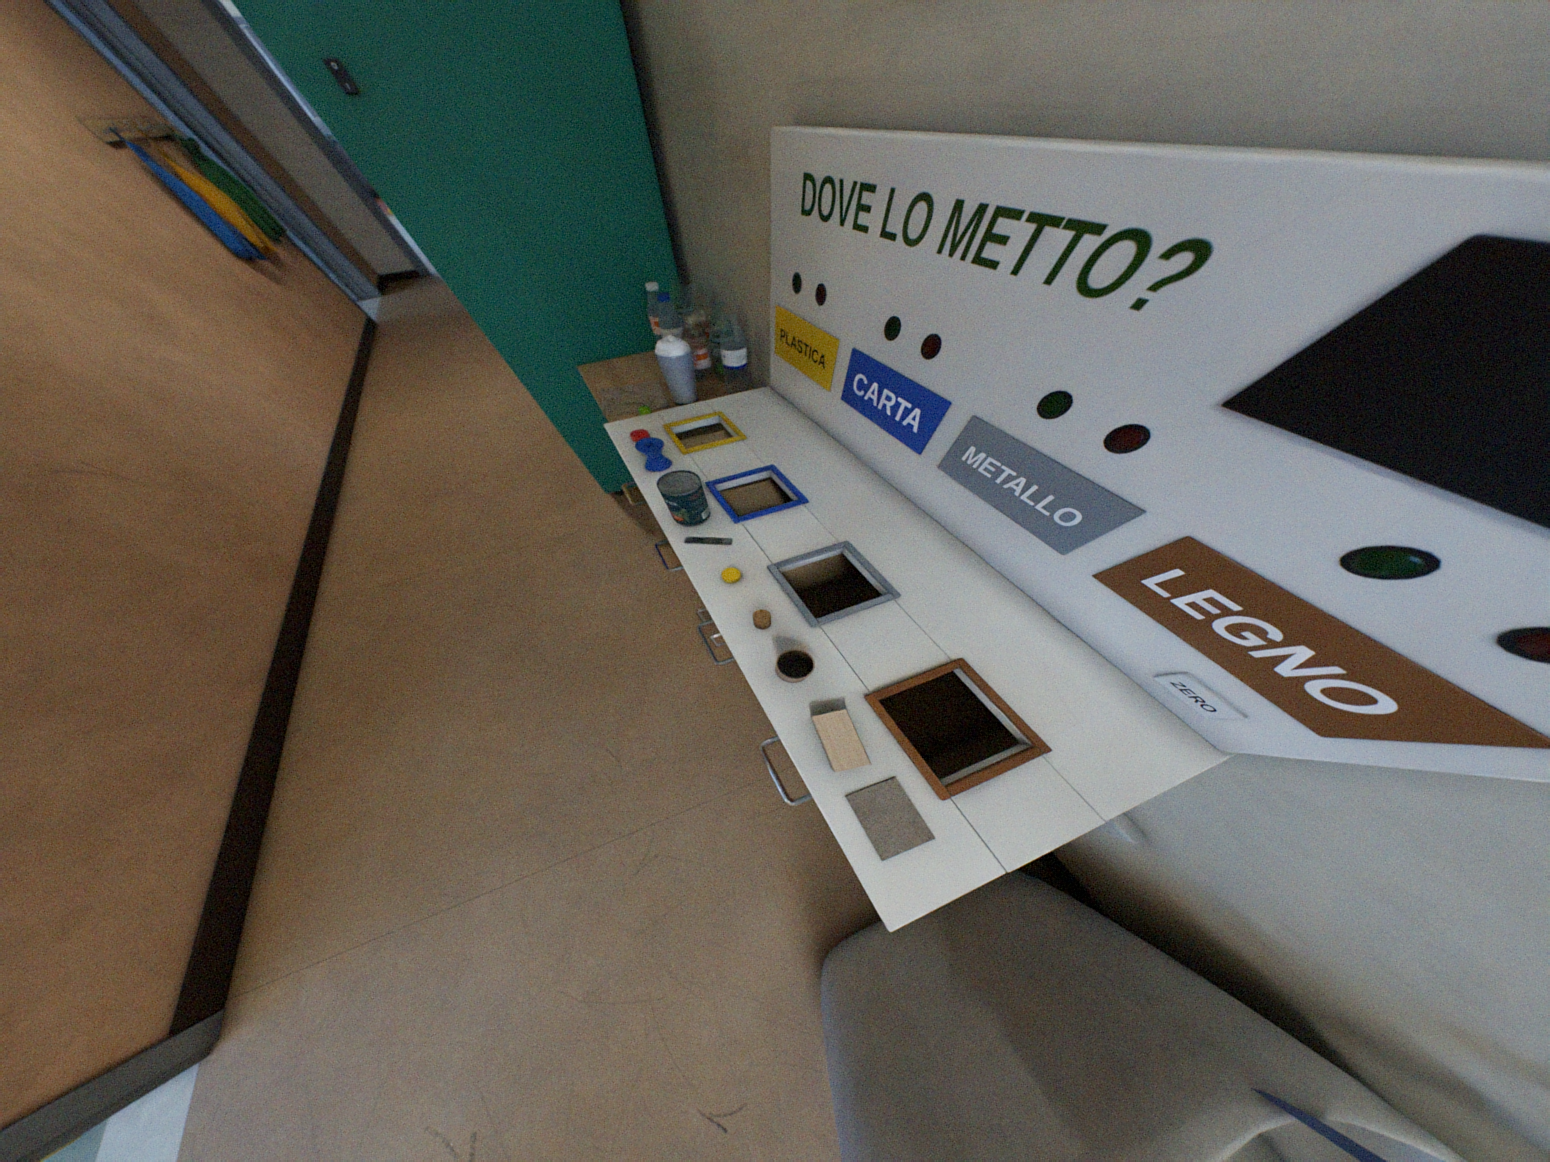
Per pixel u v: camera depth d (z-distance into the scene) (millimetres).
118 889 767
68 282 1267
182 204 1942
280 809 1029
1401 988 354
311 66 568
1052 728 383
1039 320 313
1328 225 184
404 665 1275
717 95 558
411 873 927
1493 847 259
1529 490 172
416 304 3613
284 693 1206
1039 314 311
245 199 2361
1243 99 203
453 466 1962
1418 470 194
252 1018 792
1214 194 208
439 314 3405
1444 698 225
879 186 376
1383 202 170
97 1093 644
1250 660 301
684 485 510
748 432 733
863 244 428
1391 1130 331
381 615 1407
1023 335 329
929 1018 554
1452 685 220
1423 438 189
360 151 651
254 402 1705
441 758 1087
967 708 658
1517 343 159
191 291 1708
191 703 1007
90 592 945
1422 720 237
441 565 1544
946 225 339
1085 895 785
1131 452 303
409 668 1267
